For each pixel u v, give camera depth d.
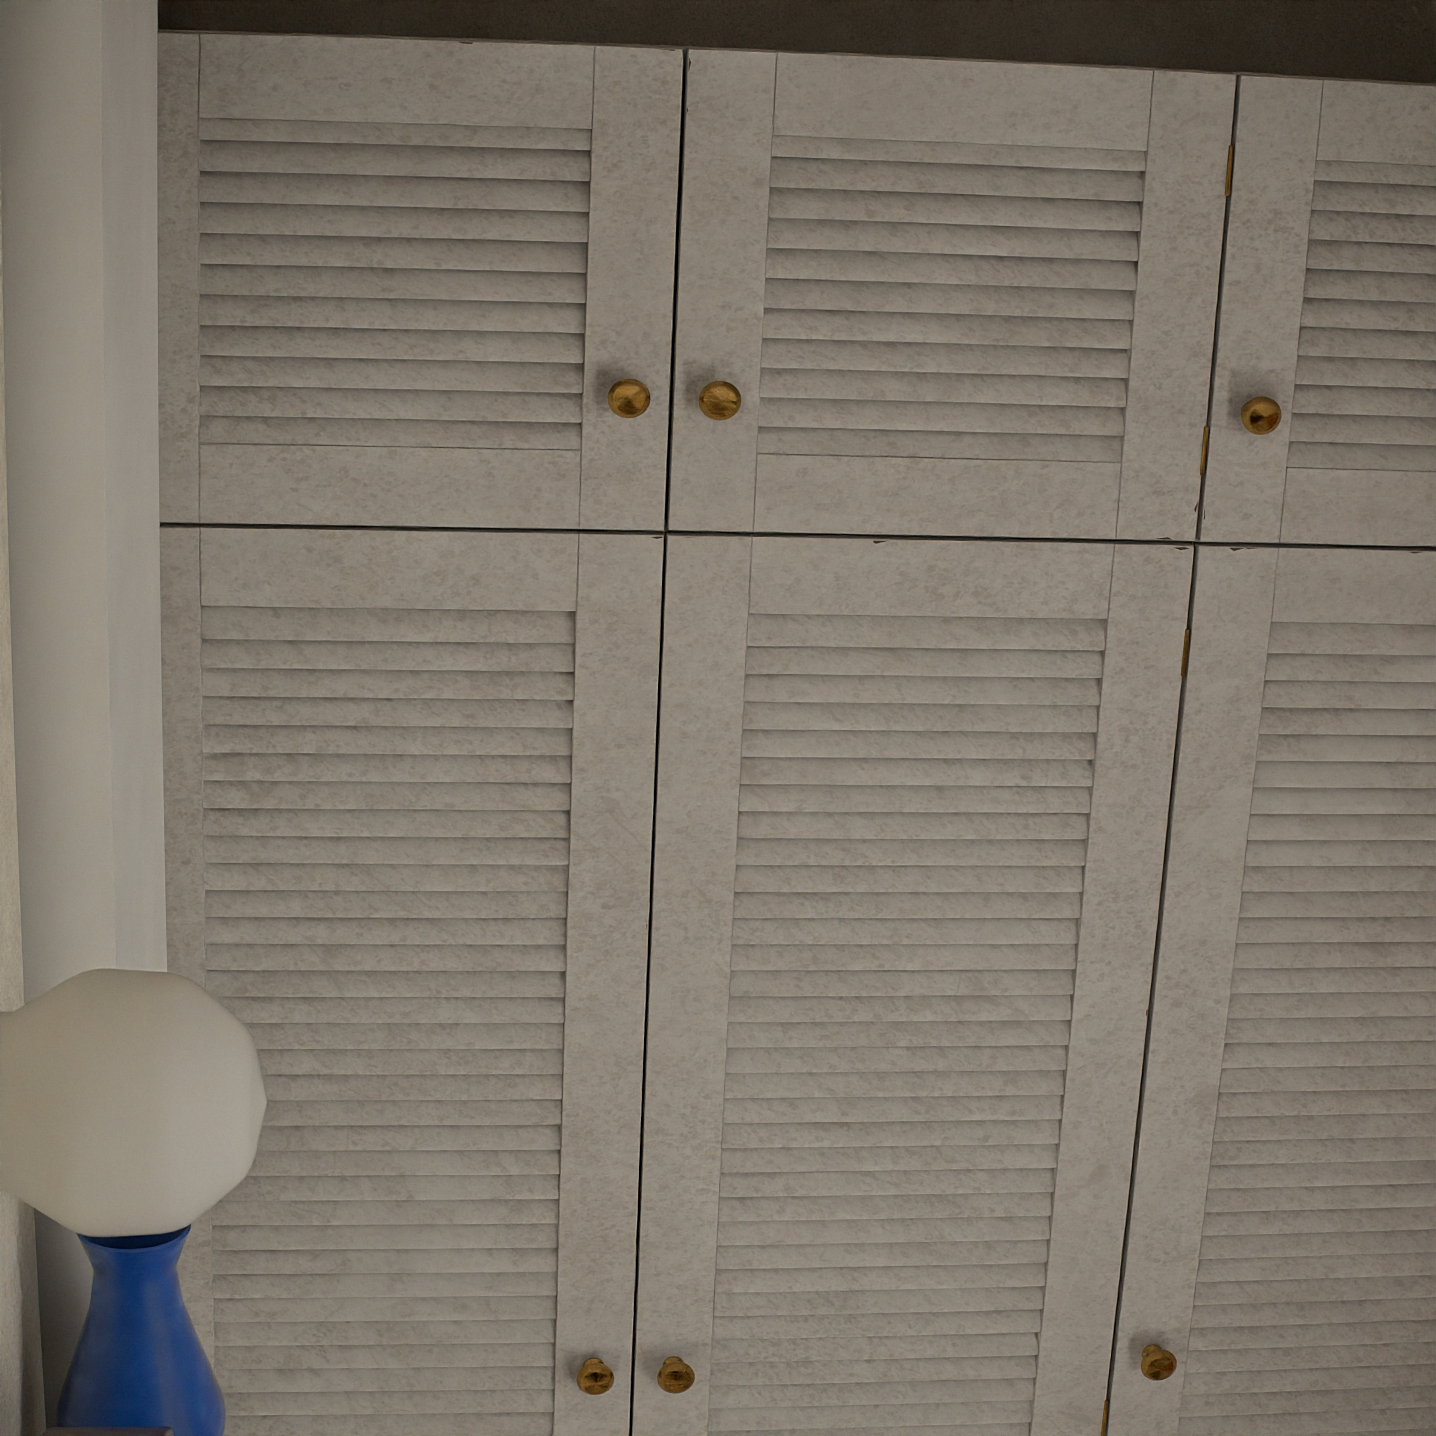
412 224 2.057
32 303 1.553
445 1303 2.335
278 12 2.564
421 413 2.098
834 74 2.054
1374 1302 2.447
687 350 2.105
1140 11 2.658
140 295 1.772
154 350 1.877
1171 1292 2.406
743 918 2.264
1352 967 2.344
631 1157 2.304
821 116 2.063
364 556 2.124
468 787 2.200
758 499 2.147
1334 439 2.190
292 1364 2.330
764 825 2.235
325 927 2.219
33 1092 1.274
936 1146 2.348
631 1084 2.284
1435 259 2.158
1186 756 2.254
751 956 2.269
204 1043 1.301
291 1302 2.319
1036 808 2.255
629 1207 2.318
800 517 2.155
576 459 2.120
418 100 2.024
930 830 2.251
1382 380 2.180
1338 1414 2.479
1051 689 2.230
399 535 2.122
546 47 2.024
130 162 1.688
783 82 2.052
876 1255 2.366
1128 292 2.144
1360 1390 2.475
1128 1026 2.322
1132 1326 2.412
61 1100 1.266
